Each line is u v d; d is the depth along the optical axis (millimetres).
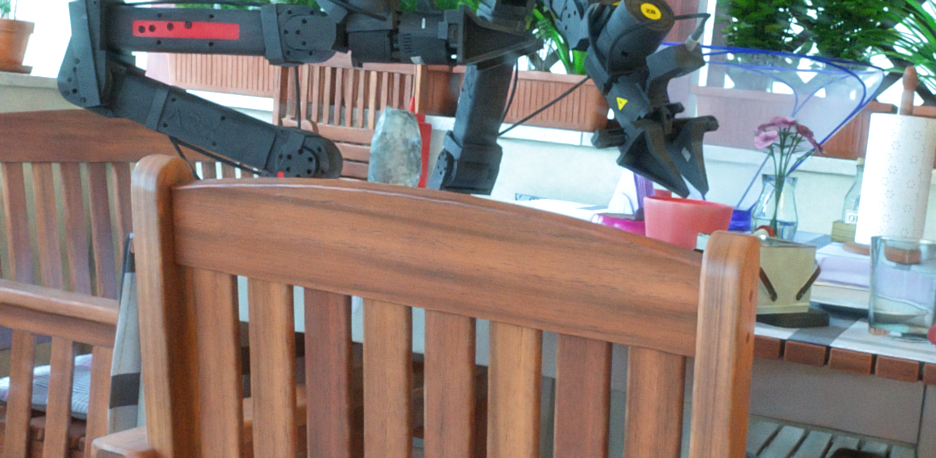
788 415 1247
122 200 2382
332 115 3713
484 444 2923
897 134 2218
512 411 1009
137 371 1550
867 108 3187
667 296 921
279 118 3738
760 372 1255
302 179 1057
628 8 1379
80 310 1843
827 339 1237
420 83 3545
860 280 1781
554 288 960
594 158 3440
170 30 1433
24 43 3749
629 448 971
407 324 1036
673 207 1564
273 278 1074
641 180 1949
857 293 1546
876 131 2248
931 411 1195
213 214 1086
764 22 3314
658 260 917
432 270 1003
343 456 1095
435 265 1001
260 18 1415
